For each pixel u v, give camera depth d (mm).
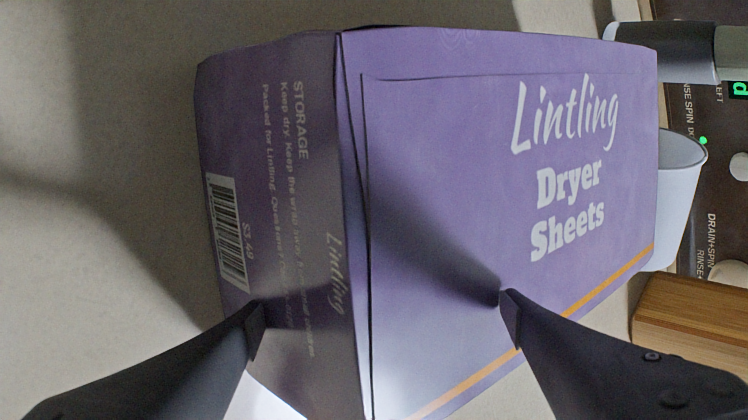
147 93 136
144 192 140
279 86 109
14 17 106
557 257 159
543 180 147
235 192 133
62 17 116
